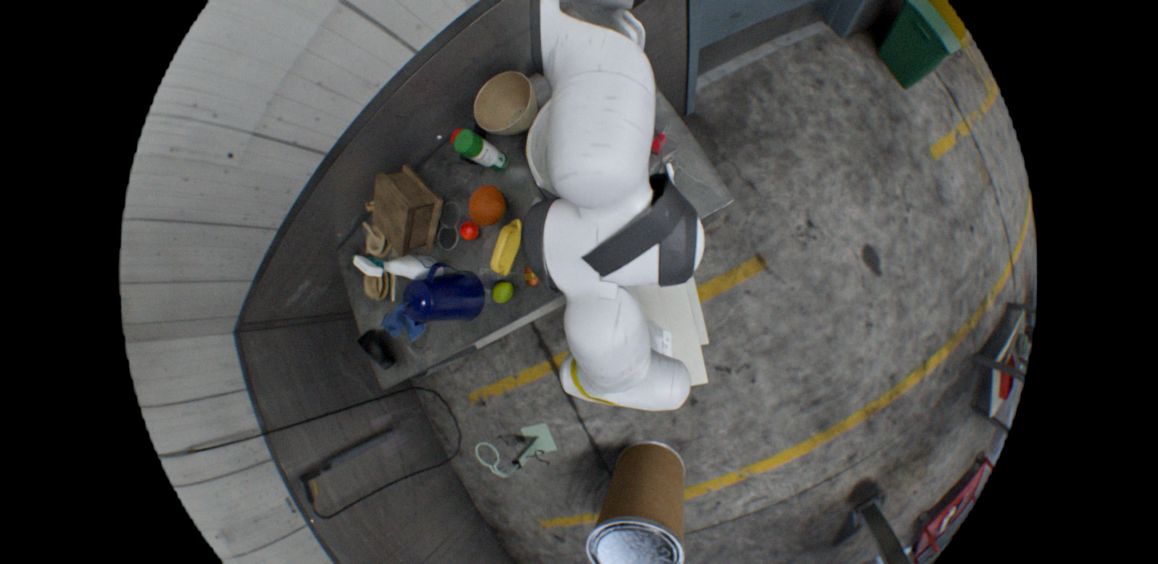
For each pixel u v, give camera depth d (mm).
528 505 1861
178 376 641
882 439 1165
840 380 1285
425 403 2125
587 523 1727
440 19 534
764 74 1388
